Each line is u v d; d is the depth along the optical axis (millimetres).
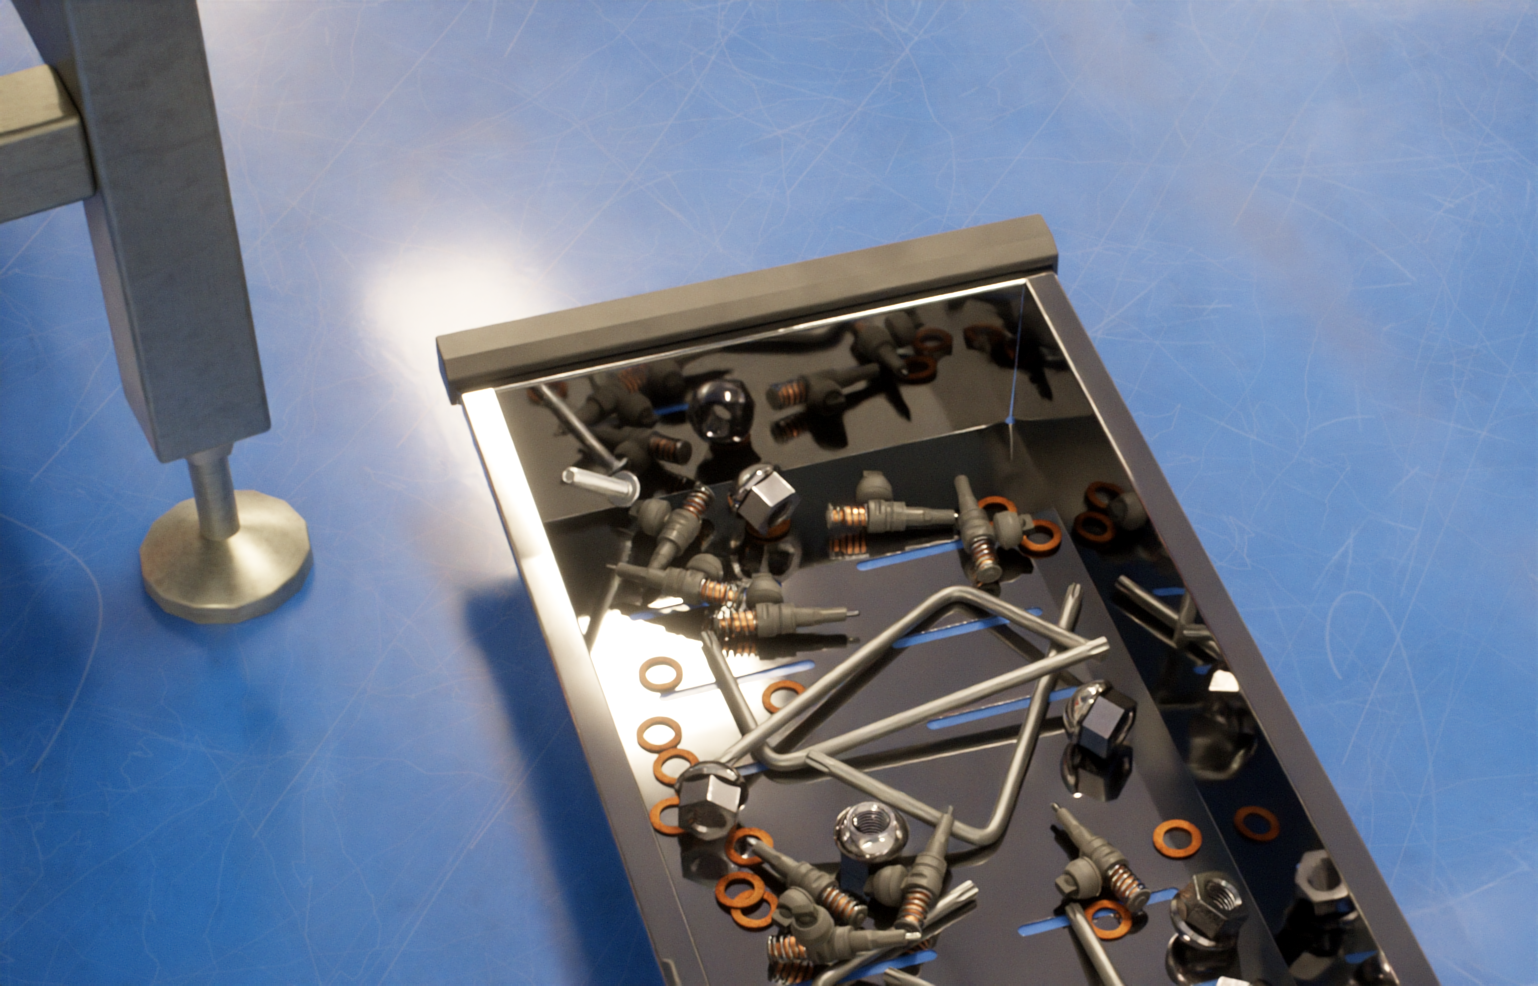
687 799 1117
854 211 1358
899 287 1227
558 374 1197
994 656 1192
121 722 1163
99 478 1244
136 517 1231
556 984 1090
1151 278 1334
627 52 1426
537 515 1148
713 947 1100
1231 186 1374
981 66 1425
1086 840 1123
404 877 1119
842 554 1224
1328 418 1281
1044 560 1225
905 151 1385
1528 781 1159
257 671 1180
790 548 1226
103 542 1221
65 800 1138
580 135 1387
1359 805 1149
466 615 1201
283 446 1258
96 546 1220
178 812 1136
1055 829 1138
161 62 1042
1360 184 1377
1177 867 1128
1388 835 1141
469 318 1309
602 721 1085
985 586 1215
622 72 1416
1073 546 1230
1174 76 1423
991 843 1133
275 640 1190
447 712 1169
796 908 1077
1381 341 1312
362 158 1374
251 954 1095
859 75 1419
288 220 1346
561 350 1197
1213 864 1129
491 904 1112
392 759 1154
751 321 1214
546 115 1396
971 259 1234
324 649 1188
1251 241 1351
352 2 1445
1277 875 1096
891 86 1414
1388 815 1147
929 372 1248
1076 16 1450
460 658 1186
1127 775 1155
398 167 1370
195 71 1050
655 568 1200
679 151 1381
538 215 1352
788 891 1102
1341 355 1305
